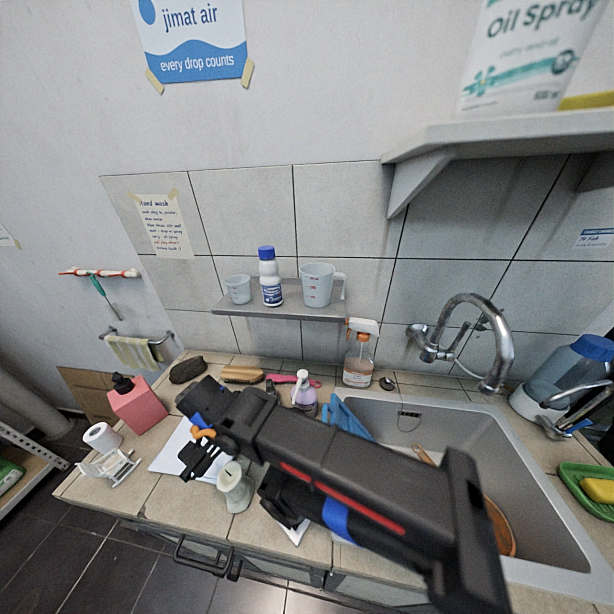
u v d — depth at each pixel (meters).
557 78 0.181
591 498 0.389
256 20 0.321
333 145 0.390
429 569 0.169
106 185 0.497
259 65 0.348
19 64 0.400
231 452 0.244
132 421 0.501
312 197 0.438
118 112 0.417
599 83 0.301
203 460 0.346
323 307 0.454
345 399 0.610
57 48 0.378
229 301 0.494
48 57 0.387
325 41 0.321
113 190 0.501
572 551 0.356
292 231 0.485
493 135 0.179
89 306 0.769
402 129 0.362
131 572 0.853
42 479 1.143
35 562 0.885
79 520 0.994
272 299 0.451
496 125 0.176
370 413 0.633
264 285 0.434
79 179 0.507
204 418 0.281
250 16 0.320
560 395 0.356
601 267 0.423
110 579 0.839
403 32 0.304
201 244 0.543
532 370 0.593
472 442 0.604
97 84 0.398
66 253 0.645
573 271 0.435
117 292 0.704
